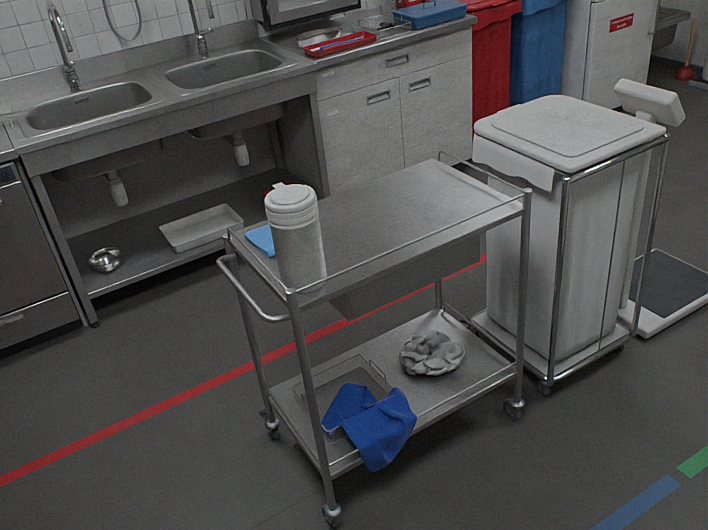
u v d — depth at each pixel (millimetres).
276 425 2257
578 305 2223
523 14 3677
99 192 3361
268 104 2934
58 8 2906
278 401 2144
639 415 2244
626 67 4133
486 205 1840
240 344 2784
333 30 3272
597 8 3782
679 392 2310
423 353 2225
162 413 2492
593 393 2348
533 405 2331
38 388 2686
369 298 1683
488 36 3633
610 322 2386
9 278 2663
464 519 1985
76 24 2970
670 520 1912
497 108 3894
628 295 2606
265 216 3320
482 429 2265
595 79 4033
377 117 3340
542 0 3661
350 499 2086
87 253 3199
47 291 2769
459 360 2197
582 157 1881
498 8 3530
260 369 2122
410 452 2216
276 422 2262
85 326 3005
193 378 2637
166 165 3483
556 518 1956
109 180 2989
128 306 3104
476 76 3711
